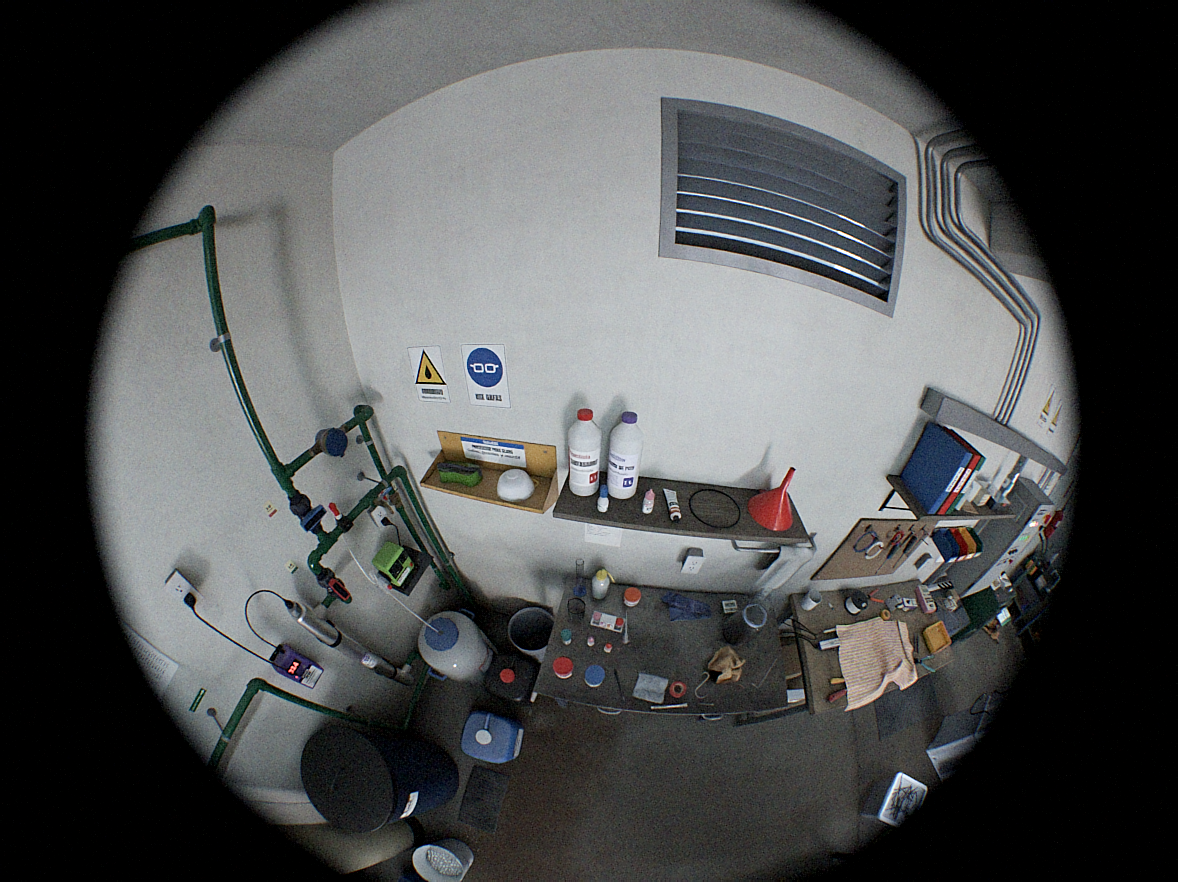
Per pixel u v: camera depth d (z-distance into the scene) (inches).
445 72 9.31
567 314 24.60
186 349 8.27
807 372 21.86
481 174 17.92
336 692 23.88
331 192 18.42
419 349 29.53
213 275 7.33
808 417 24.13
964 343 12.16
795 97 7.54
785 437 26.00
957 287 9.83
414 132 14.83
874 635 27.05
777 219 16.04
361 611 34.42
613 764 35.60
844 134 7.90
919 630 23.11
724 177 15.56
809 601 36.06
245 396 13.88
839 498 28.08
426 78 9.32
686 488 30.64
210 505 12.33
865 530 28.81
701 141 14.05
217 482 13.47
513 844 16.55
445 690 48.31
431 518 49.18
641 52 8.48
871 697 18.12
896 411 20.15
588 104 12.92
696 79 9.46
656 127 13.44
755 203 16.23
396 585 38.68
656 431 29.24
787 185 13.80
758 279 18.95
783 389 23.47
